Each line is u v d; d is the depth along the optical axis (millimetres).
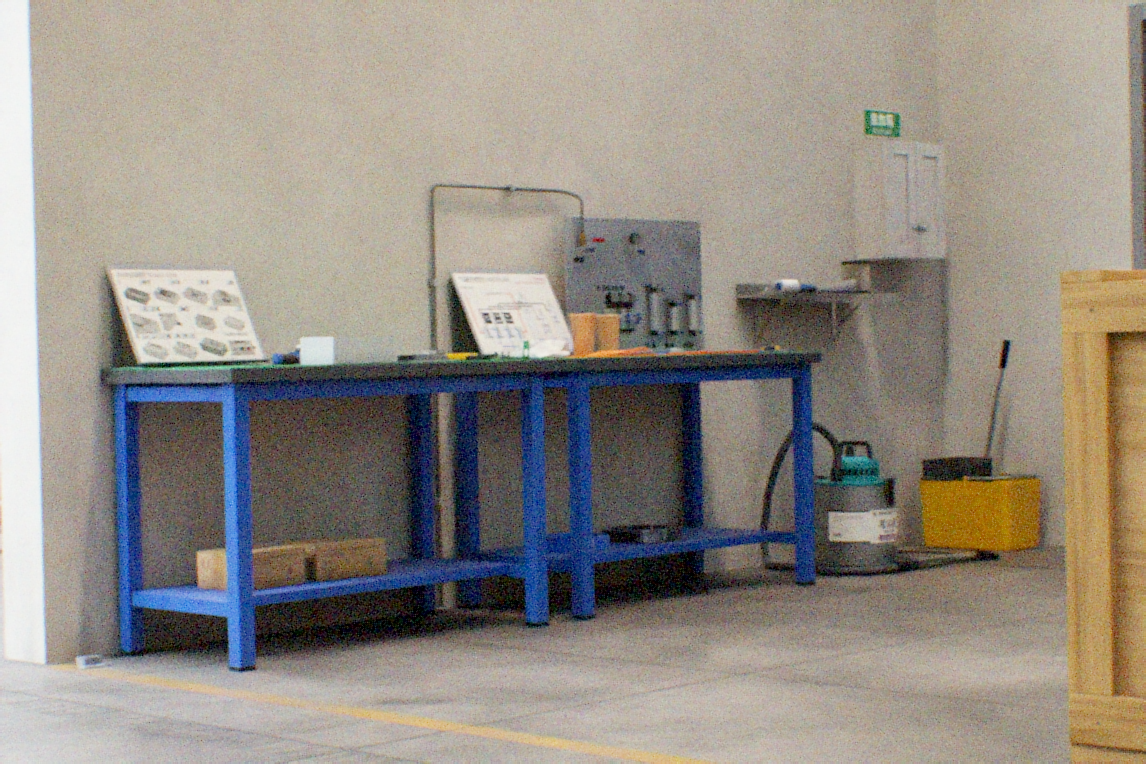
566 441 7437
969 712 4870
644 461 7720
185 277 6270
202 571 6113
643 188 7722
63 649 6011
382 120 6851
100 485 6100
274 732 4813
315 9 6660
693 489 7796
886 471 8753
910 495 8870
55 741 4762
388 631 6500
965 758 4339
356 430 6769
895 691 5184
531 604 6534
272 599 5964
